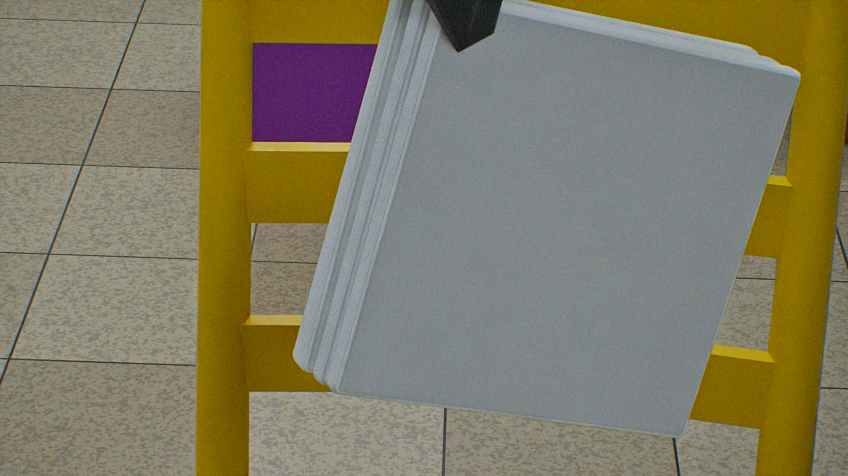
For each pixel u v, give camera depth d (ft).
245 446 4.362
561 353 1.802
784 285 4.110
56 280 8.521
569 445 7.573
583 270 1.781
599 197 1.763
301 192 4.162
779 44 3.970
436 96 1.678
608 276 1.792
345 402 7.784
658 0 3.983
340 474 7.378
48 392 7.792
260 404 7.757
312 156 4.126
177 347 8.092
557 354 1.800
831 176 4.019
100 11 10.999
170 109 9.970
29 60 10.426
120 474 7.344
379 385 1.749
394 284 1.722
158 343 8.115
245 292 4.235
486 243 1.739
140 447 7.493
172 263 8.668
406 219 1.705
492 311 1.763
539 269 1.766
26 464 7.383
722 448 7.581
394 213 1.700
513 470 7.426
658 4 3.987
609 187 1.763
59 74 10.288
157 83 10.225
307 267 8.667
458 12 1.632
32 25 10.813
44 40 10.648
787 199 4.054
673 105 1.758
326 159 4.130
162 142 9.657
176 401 7.760
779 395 4.182
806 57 3.951
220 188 4.130
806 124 3.987
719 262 1.828
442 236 1.722
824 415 7.789
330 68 9.387
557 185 1.744
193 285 8.514
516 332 1.778
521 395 1.802
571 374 1.812
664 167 1.775
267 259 8.718
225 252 4.175
